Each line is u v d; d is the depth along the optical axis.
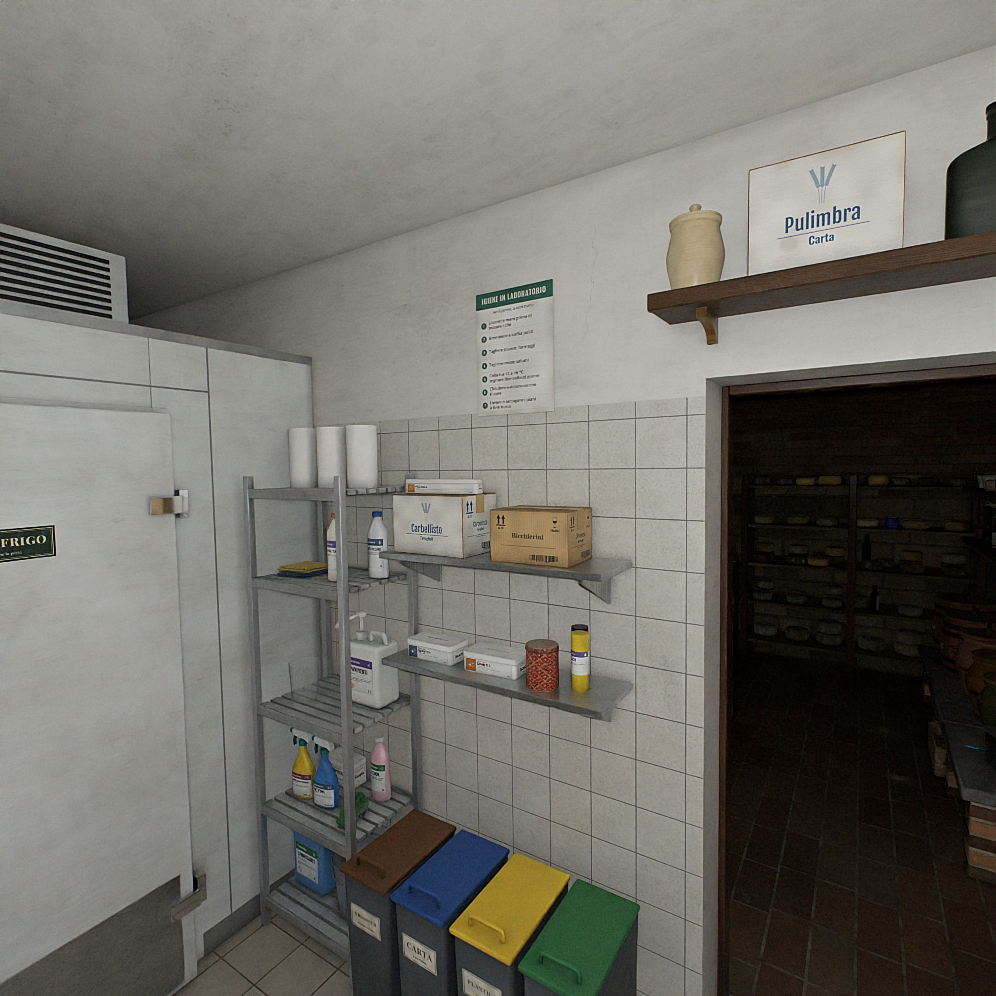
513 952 1.501
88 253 2.010
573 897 1.688
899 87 1.300
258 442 2.254
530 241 1.845
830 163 1.242
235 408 2.169
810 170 1.261
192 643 2.045
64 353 1.702
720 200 1.523
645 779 1.729
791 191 1.282
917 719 3.916
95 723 1.725
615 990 1.506
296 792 2.255
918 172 1.289
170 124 1.438
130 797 1.813
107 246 2.215
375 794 2.221
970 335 1.255
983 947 2.090
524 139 1.530
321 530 2.447
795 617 5.140
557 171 1.701
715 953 1.823
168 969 1.921
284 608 2.370
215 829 2.132
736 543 5.379
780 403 4.864
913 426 4.586
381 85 1.304
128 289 2.747
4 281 1.816
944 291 1.276
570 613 1.839
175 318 3.054
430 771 2.215
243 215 1.963
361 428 2.041
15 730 1.562
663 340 1.627
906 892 2.360
